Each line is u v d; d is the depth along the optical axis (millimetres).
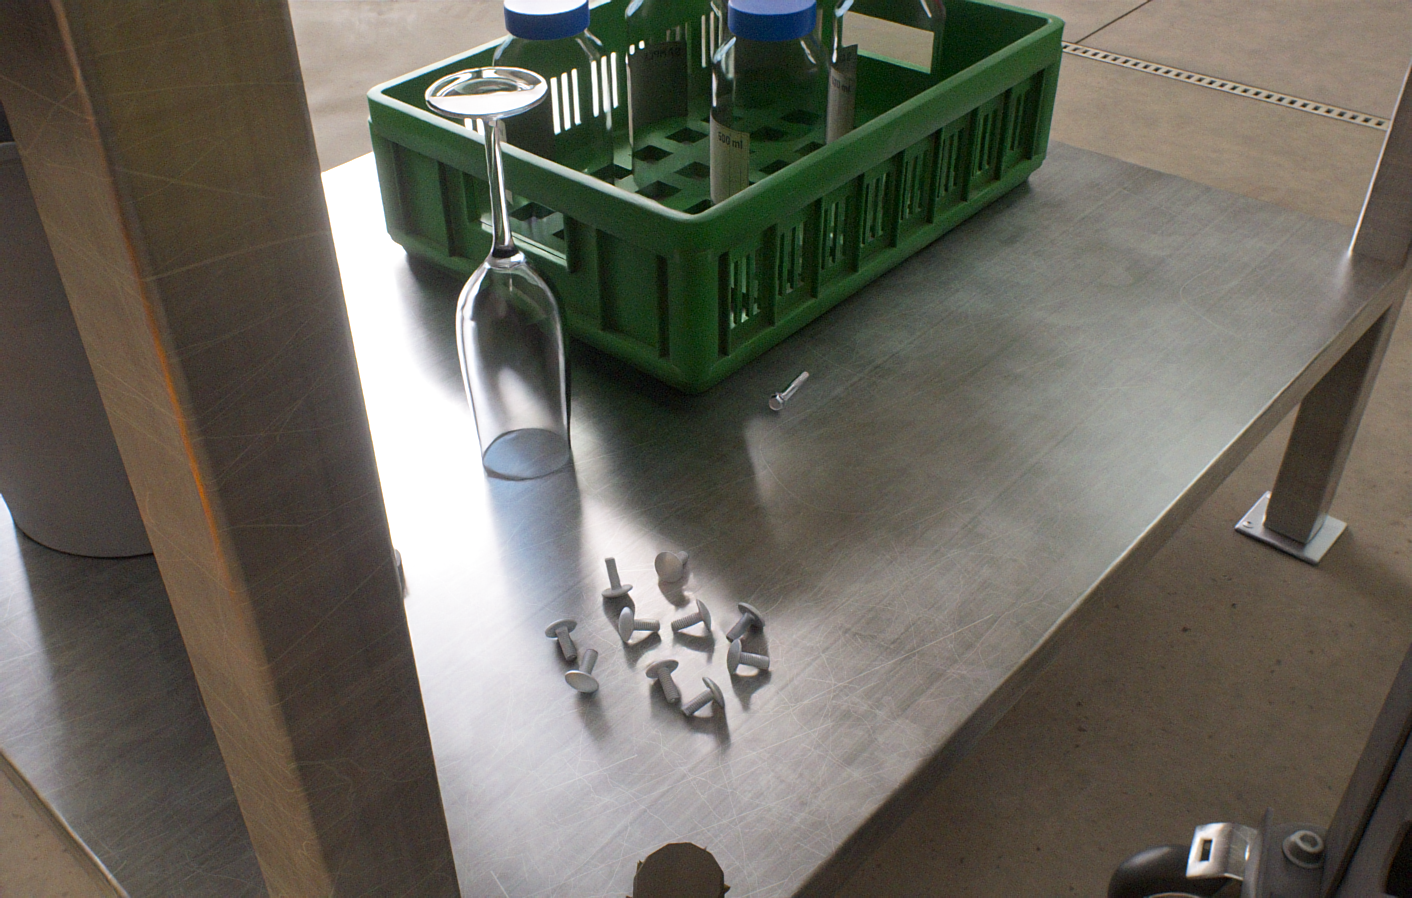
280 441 236
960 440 746
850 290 855
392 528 708
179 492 238
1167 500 697
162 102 194
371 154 1090
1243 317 834
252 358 224
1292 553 1017
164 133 196
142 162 196
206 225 208
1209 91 1720
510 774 573
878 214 857
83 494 669
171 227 203
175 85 195
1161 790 851
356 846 299
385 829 305
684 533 694
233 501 234
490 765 577
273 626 253
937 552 673
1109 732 890
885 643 624
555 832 548
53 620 663
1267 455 1117
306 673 265
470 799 563
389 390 813
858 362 814
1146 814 837
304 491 245
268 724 267
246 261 216
